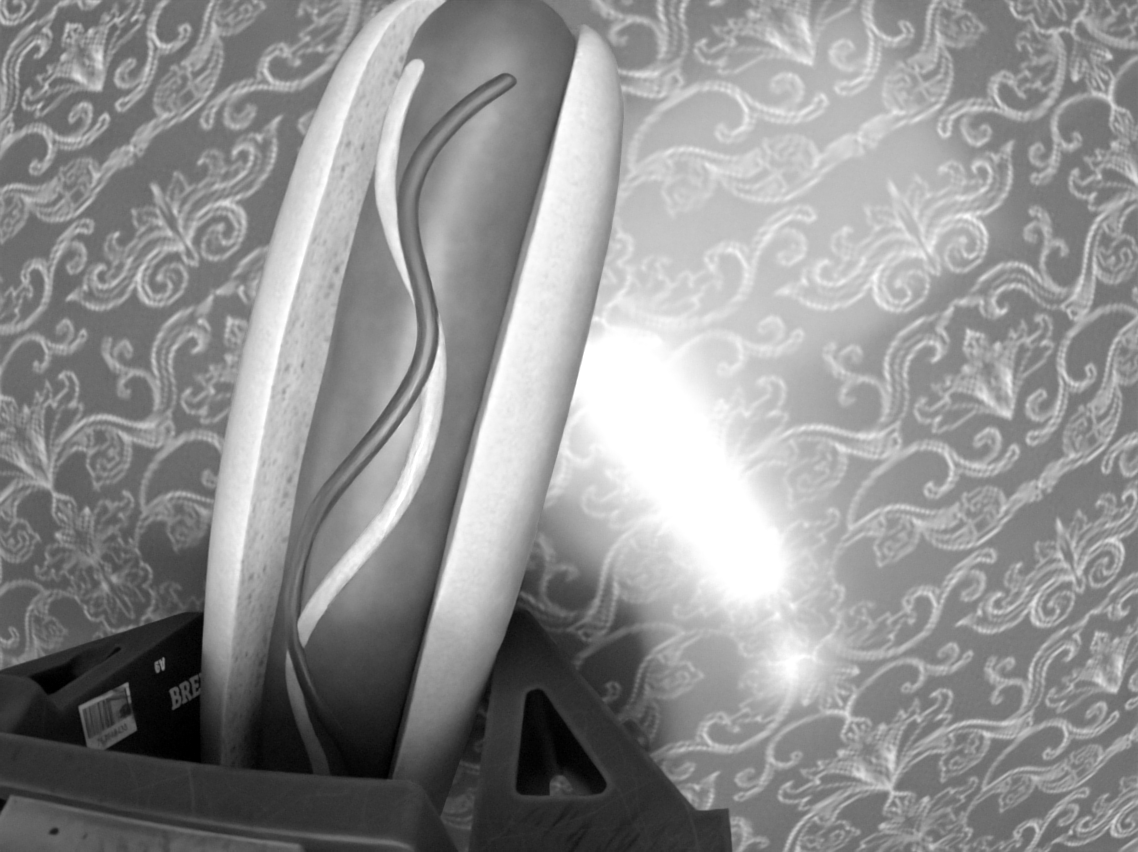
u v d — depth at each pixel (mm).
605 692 140
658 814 90
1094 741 141
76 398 134
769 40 122
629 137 125
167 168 127
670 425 132
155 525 137
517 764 99
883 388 130
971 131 123
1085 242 125
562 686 109
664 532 135
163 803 69
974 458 132
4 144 126
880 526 134
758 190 126
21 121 126
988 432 131
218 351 132
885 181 125
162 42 123
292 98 125
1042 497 133
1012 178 124
